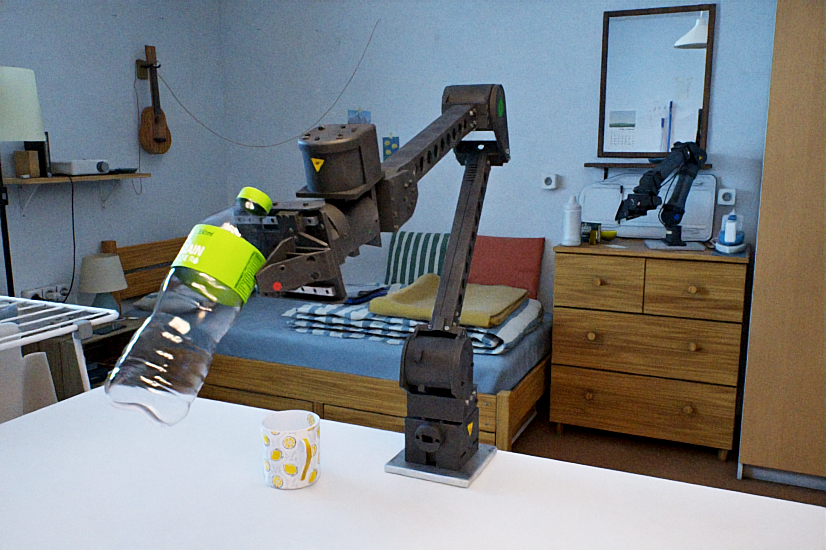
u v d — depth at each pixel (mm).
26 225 3164
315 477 1011
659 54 3219
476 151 1162
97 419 1247
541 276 3623
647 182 2945
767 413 2733
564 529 891
